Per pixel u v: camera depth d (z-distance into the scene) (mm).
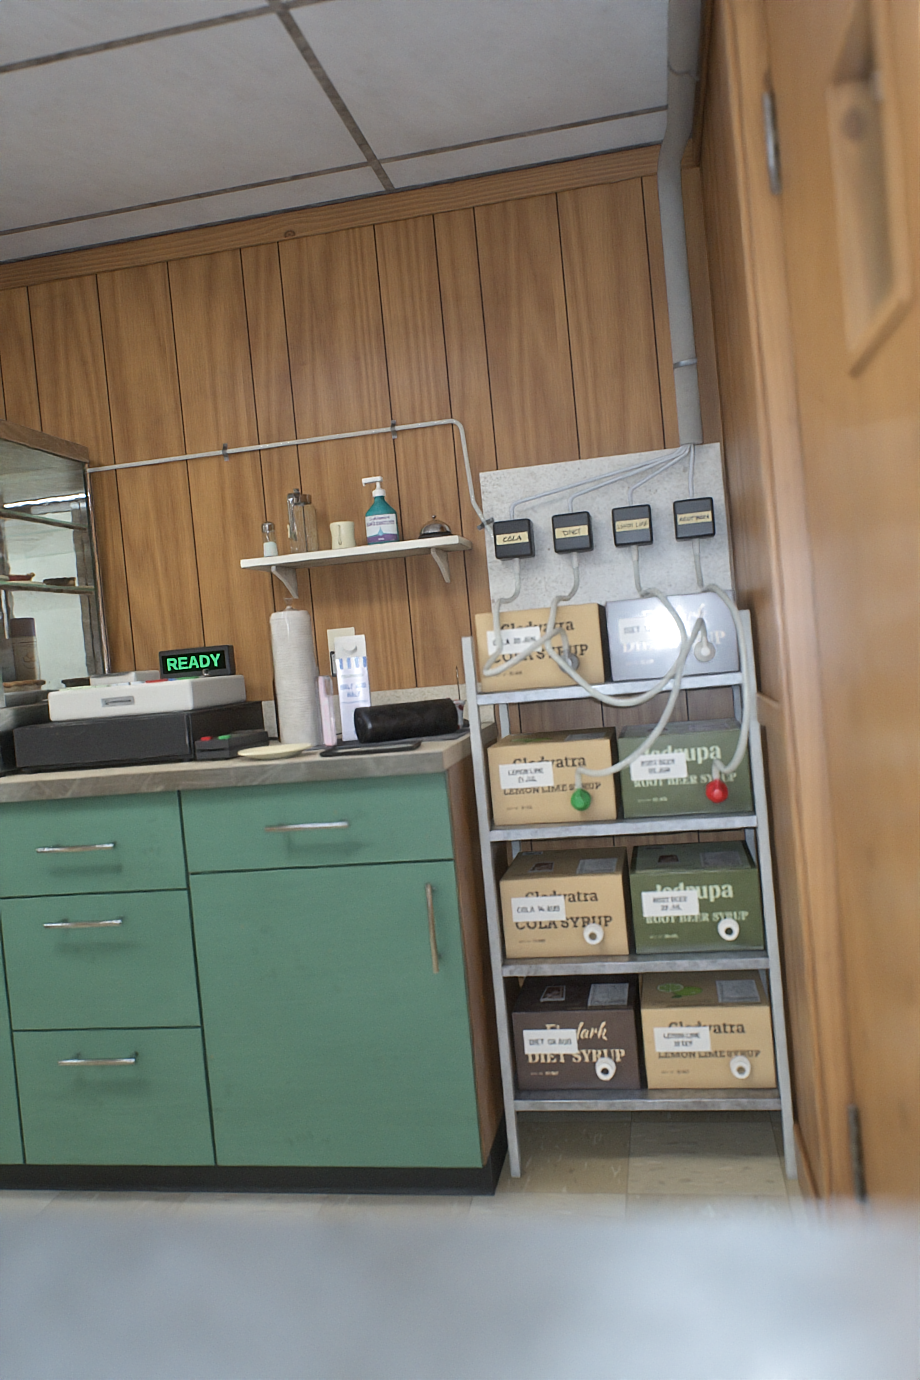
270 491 2676
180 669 2545
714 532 2361
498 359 2548
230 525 2700
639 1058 2193
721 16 1571
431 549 2452
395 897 1999
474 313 2555
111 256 2720
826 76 1078
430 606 2607
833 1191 1560
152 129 2171
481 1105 2016
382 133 2285
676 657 2089
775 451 1531
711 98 1990
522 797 2161
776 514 1535
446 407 2578
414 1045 2004
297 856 2034
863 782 1252
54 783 2103
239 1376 309
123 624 2770
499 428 2555
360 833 2007
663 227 2383
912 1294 318
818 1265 336
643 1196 2027
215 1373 311
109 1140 2139
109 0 1751
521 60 2038
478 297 2551
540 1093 2163
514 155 2441
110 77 1976
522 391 2540
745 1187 2026
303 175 2446
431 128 2280
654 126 2366
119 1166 2237
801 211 1337
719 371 2376
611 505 2469
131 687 2307
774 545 1543
